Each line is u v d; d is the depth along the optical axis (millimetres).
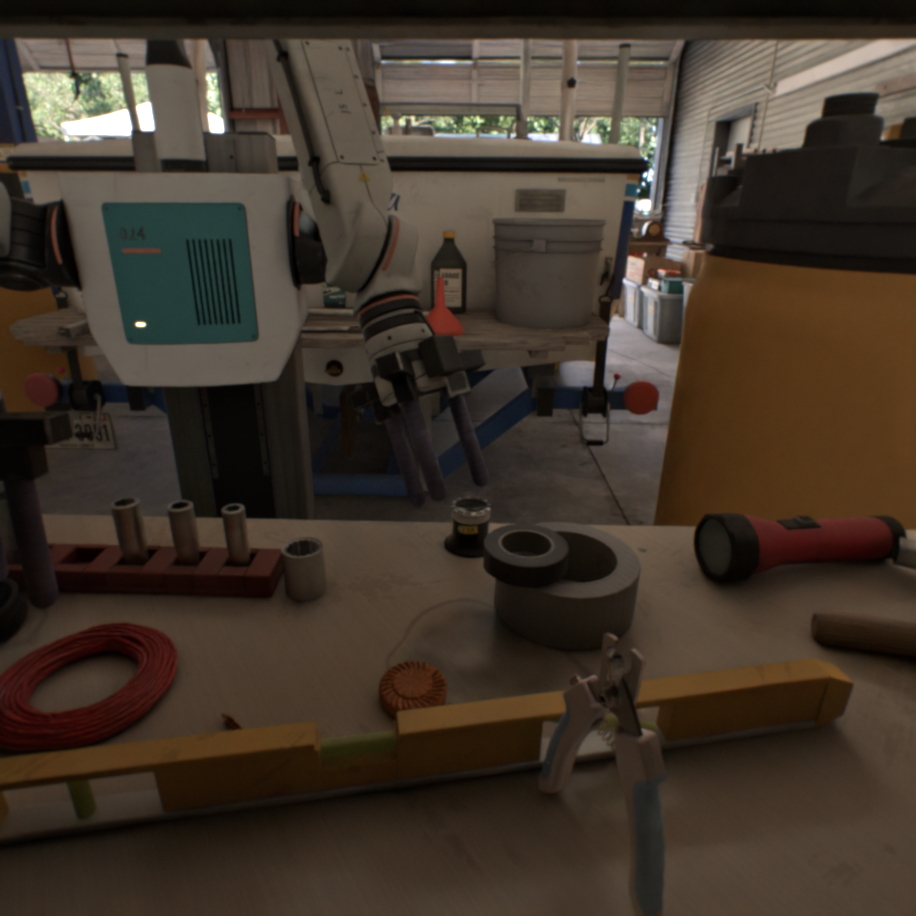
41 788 338
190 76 825
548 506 2345
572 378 4096
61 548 533
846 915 278
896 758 357
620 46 2671
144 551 517
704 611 488
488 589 517
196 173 809
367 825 318
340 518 2248
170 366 897
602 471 2657
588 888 288
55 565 509
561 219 1774
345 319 1738
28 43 7897
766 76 5751
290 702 397
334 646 449
